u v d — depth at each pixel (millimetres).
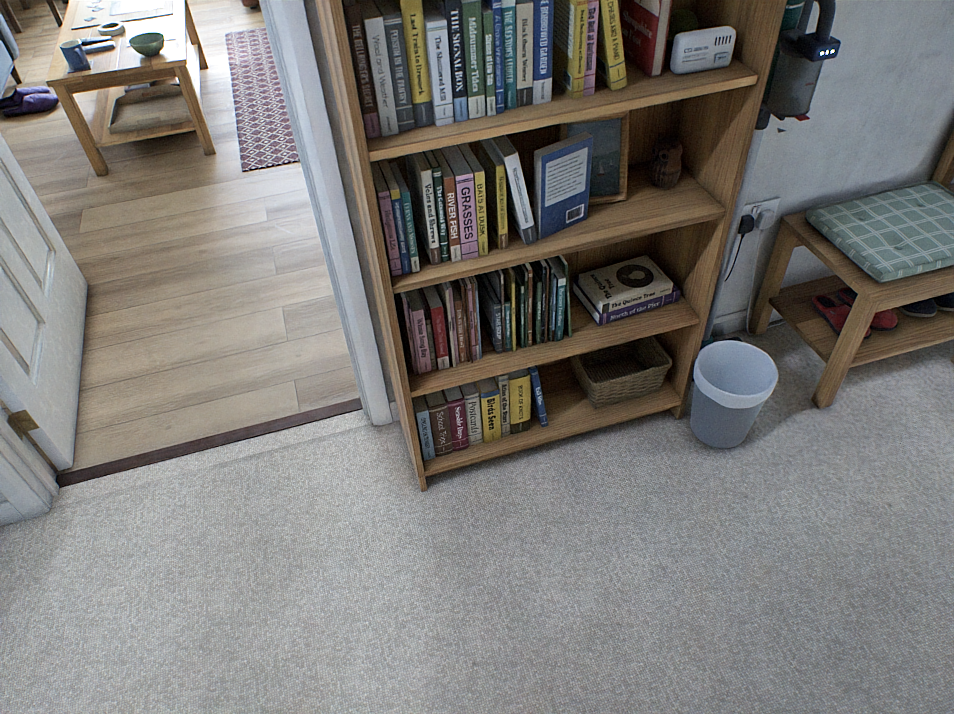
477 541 1810
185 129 3223
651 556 1755
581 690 1541
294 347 2360
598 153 1528
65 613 1735
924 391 2079
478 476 1952
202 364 2327
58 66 3006
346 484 1957
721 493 1871
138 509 1937
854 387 2104
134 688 1598
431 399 1777
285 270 2661
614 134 1510
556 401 2014
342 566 1781
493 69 1221
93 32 3267
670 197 1593
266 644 1652
